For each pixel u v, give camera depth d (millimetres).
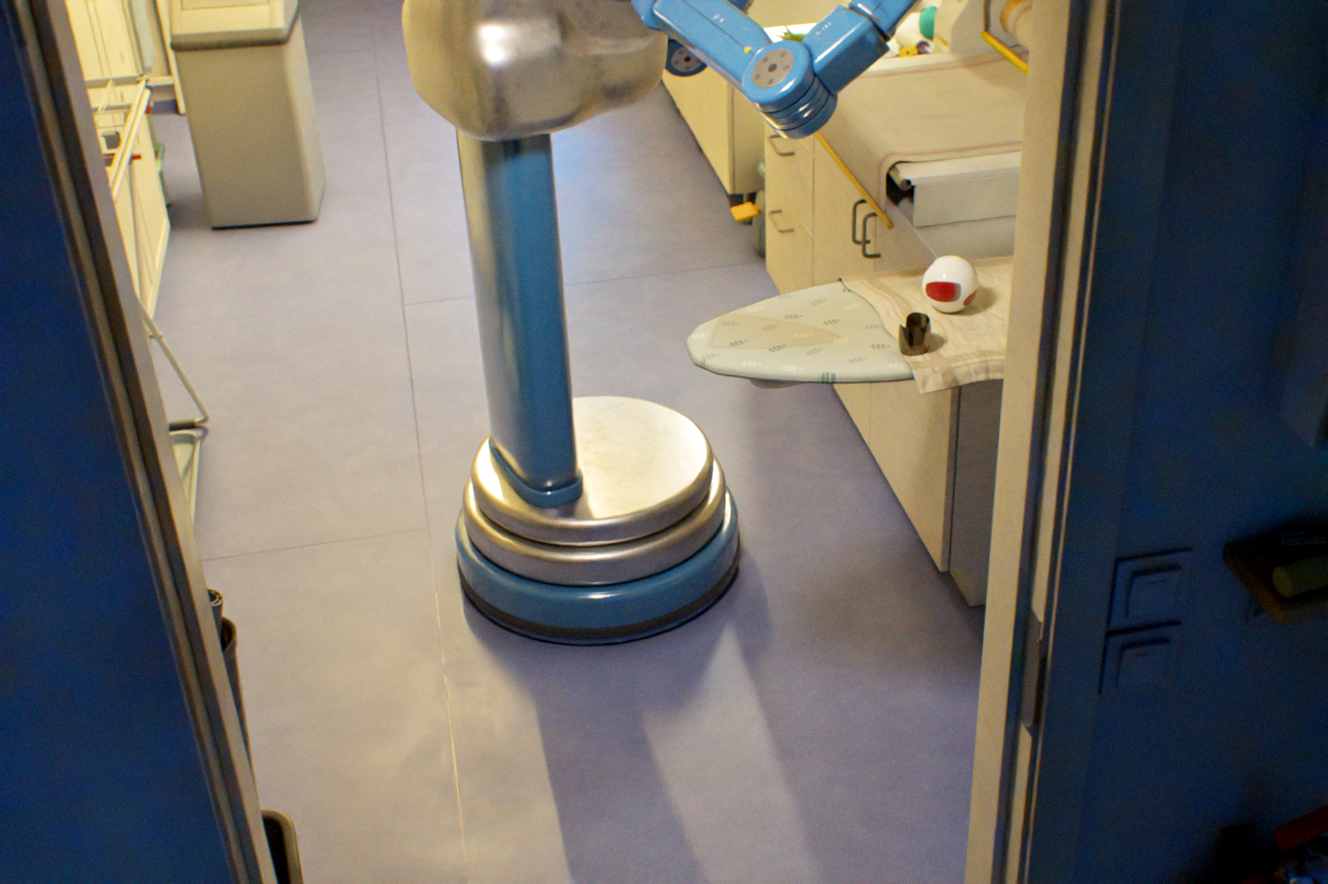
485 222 3000
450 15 2713
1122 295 1411
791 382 2584
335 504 3793
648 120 5911
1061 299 1451
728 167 4936
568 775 2979
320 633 3373
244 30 4870
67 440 1211
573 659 3267
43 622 1273
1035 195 1447
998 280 2738
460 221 5188
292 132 5049
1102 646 1623
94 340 1260
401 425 4095
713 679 3196
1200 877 1857
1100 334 1427
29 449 1202
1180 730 1725
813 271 4016
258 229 5198
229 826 1553
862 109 3344
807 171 3940
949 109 3332
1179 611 1623
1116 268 1395
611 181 5425
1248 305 1457
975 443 3149
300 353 4453
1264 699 1726
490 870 2785
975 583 3334
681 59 3360
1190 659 1673
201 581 1509
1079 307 1423
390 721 3127
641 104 6061
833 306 2685
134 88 4710
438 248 5015
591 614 3246
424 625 3383
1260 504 1583
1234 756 1763
